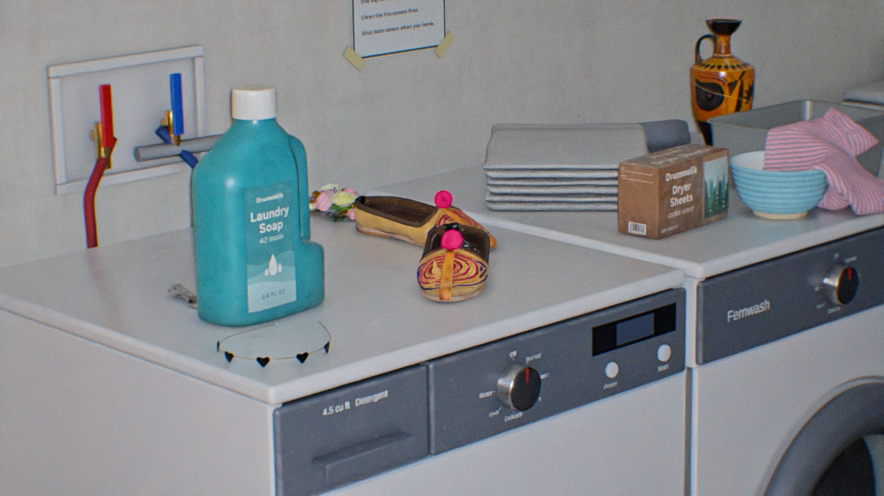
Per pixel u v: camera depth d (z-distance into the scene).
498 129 3.216
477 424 2.424
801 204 2.883
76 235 2.886
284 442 2.218
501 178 2.982
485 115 3.408
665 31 3.689
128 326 2.431
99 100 2.833
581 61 3.549
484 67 3.388
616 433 2.611
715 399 2.743
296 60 3.109
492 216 2.950
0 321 2.590
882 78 4.182
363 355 2.306
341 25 3.159
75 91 2.840
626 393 2.613
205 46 2.986
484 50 3.381
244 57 3.039
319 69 3.143
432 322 2.429
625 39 3.618
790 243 2.798
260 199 2.395
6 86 2.767
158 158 2.930
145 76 2.917
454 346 2.378
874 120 3.104
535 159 2.993
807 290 2.840
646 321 2.607
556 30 3.492
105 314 2.482
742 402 2.786
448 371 2.375
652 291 2.612
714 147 2.907
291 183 2.428
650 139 3.313
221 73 3.014
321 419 2.250
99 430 2.464
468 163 3.400
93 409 2.466
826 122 3.015
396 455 2.302
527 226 2.895
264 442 2.222
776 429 2.851
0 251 2.804
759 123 3.190
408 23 3.252
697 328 2.693
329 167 3.190
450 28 3.320
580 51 3.543
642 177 2.792
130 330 2.414
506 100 3.437
